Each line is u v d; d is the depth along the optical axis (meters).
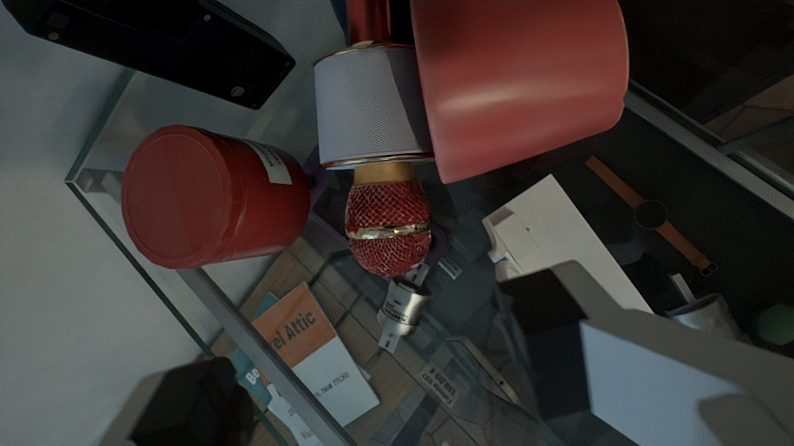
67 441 0.842
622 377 0.059
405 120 0.241
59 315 0.588
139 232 0.281
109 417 0.909
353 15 0.262
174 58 0.263
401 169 0.263
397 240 0.256
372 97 0.238
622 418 0.063
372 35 0.259
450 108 0.202
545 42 0.198
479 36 0.198
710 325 0.228
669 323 0.056
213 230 0.260
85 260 0.556
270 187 0.293
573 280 0.070
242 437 0.079
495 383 0.367
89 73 0.401
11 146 0.393
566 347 0.063
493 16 0.201
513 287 0.073
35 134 0.402
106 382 0.802
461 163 0.225
